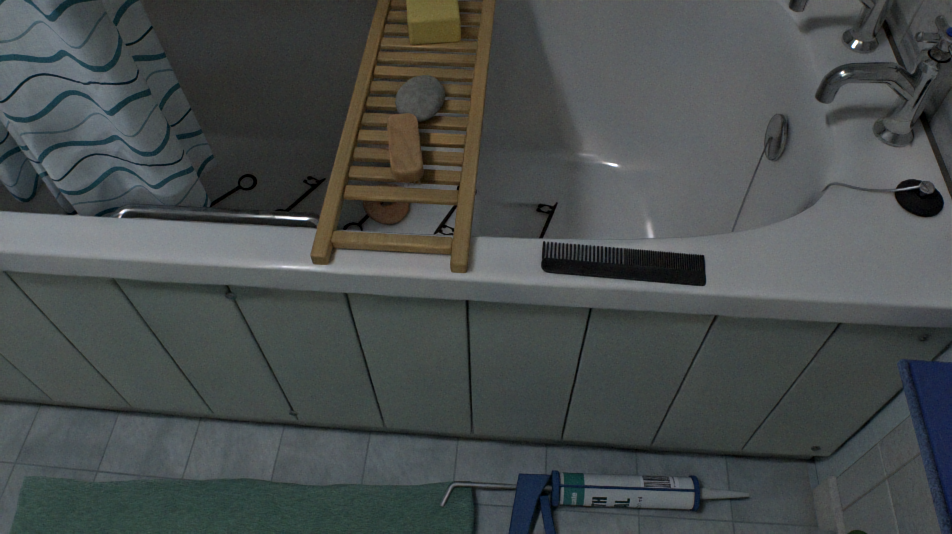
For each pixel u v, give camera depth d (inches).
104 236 31.81
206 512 44.69
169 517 44.51
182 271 31.50
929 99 32.56
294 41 51.19
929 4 35.73
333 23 49.82
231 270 31.11
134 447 47.93
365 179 33.22
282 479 46.65
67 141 31.17
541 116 54.03
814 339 32.91
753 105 44.49
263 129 56.74
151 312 35.72
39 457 47.53
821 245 31.14
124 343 38.80
